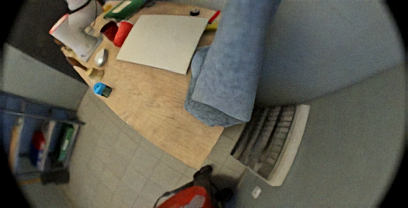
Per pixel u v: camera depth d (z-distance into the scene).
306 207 0.247
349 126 0.268
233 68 0.122
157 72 0.351
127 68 0.362
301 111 0.620
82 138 1.111
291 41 0.395
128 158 1.064
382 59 0.128
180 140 0.291
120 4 0.508
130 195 0.921
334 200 0.167
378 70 0.162
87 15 0.279
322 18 0.223
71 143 0.987
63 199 0.672
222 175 1.017
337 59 0.295
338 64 0.307
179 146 0.286
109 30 0.345
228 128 1.162
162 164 1.056
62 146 0.869
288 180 0.455
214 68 0.138
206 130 0.298
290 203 0.333
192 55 0.345
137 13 0.475
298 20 0.293
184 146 0.286
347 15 0.150
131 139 1.132
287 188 0.421
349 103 0.304
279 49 0.476
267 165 0.633
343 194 0.152
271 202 0.442
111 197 0.885
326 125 0.409
